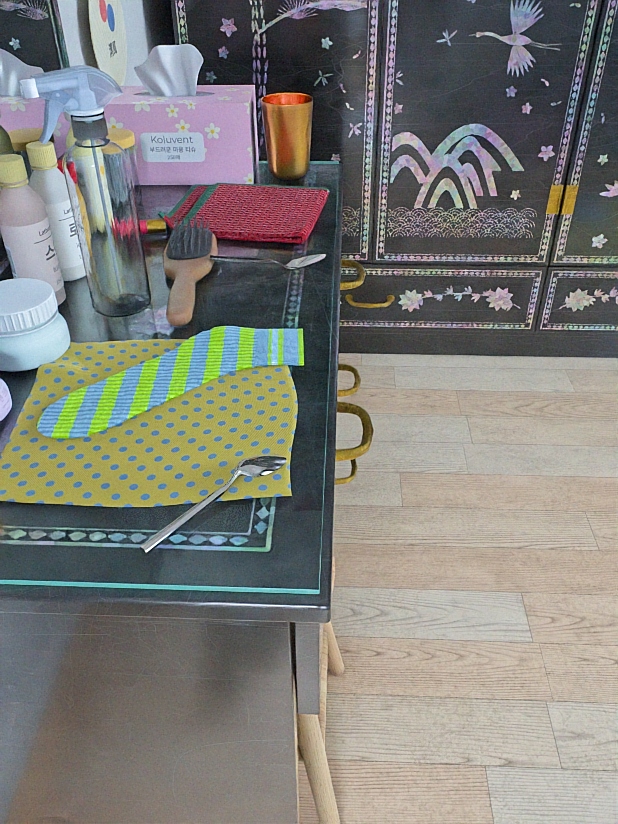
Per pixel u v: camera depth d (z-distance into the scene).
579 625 1.281
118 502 0.526
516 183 1.684
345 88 1.576
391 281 1.850
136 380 0.650
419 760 1.086
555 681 1.192
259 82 1.577
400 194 1.713
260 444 0.580
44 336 0.664
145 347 0.704
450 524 1.487
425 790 1.049
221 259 0.830
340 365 1.271
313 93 1.586
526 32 1.494
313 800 1.039
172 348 0.702
